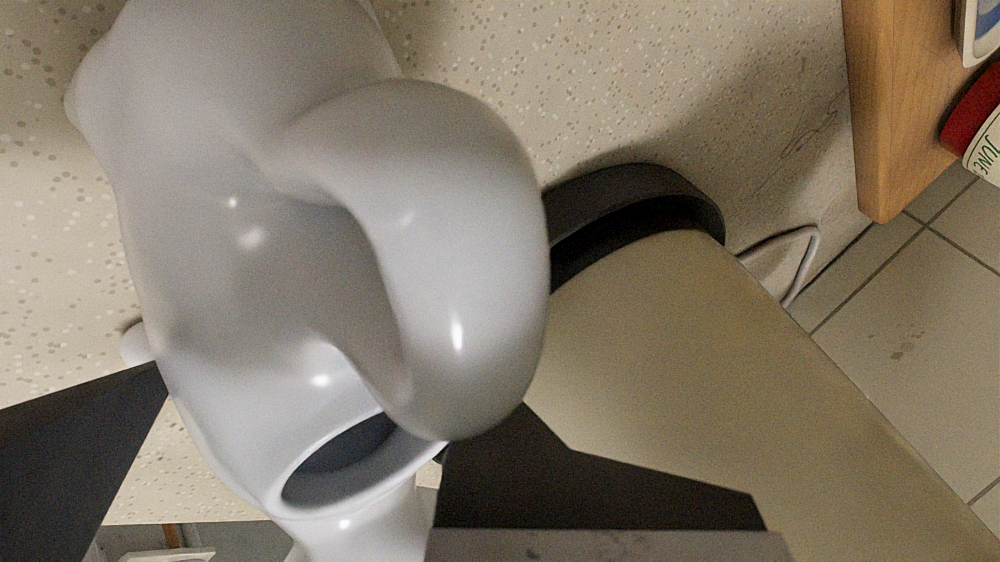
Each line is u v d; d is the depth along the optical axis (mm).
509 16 184
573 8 195
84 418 105
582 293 232
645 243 244
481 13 178
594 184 247
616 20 208
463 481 78
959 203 485
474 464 83
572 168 247
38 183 142
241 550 1575
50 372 177
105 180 150
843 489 190
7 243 147
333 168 52
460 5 173
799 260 471
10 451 90
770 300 248
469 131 51
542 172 239
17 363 169
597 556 64
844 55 307
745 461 196
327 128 54
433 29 173
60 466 99
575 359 223
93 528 107
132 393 119
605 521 71
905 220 502
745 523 70
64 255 157
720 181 321
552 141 230
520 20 187
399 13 164
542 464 82
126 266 168
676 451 201
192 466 239
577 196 243
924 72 318
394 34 167
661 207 276
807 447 197
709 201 279
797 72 293
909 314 482
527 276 53
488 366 55
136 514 239
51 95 132
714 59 251
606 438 211
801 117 324
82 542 104
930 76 326
